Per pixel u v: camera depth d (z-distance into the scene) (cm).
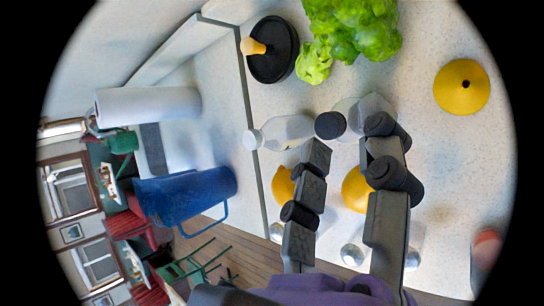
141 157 122.5
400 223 6.1
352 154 37.0
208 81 59.8
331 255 45.2
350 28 21.3
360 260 31.0
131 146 117.1
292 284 6.3
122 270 424.8
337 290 5.6
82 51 48.4
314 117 40.2
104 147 400.7
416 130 29.5
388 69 30.0
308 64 31.8
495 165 23.5
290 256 9.1
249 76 48.8
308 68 32.2
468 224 27.1
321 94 38.1
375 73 31.3
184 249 382.2
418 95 28.2
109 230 342.5
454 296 29.7
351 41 22.6
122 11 37.4
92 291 379.9
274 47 39.9
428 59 26.2
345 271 153.2
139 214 370.4
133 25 44.4
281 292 6.4
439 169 28.5
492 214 24.6
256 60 43.6
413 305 5.2
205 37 50.4
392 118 8.3
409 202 6.6
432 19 24.4
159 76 76.8
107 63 62.7
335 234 43.3
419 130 29.2
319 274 5.7
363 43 22.0
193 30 45.4
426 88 27.3
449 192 28.2
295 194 11.3
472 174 25.7
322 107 38.6
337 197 41.0
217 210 73.9
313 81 34.7
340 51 23.4
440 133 27.5
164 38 55.4
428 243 31.5
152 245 370.8
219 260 291.1
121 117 48.8
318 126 23.2
